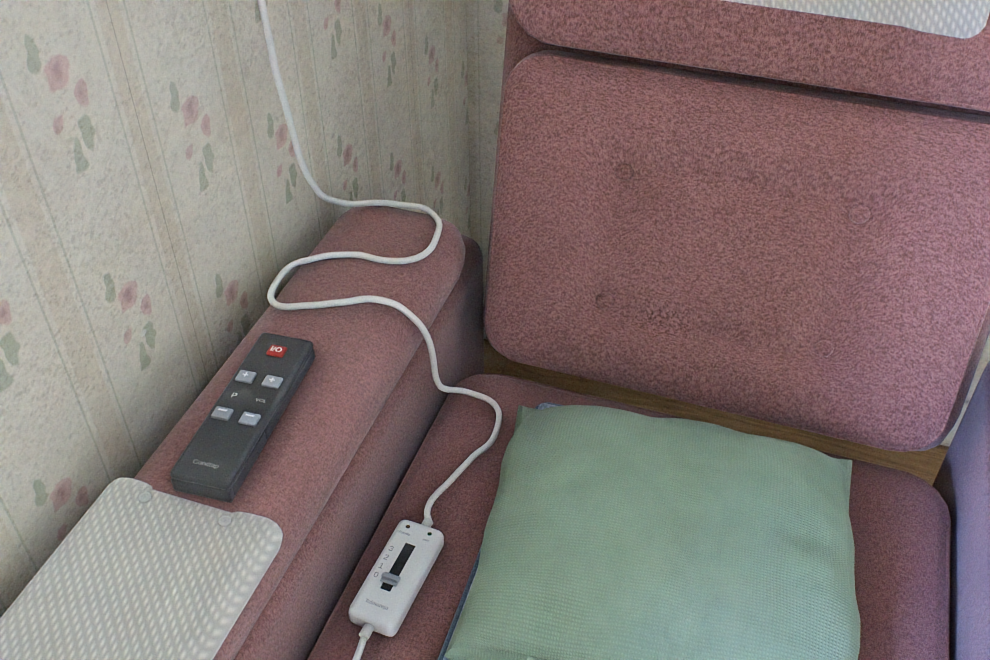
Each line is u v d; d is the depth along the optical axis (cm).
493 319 109.6
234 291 99.8
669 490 87.2
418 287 99.3
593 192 99.2
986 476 92.7
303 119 105.7
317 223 114.3
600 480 87.7
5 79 65.6
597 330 105.4
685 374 104.5
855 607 82.4
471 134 159.1
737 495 86.8
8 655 68.4
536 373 179.0
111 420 84.9
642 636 79.0
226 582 72.7
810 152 90.7
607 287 103.5
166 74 81.7
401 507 98.9
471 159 162.2
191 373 95.4
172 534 75.8
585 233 101.3
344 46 111.1
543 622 80.6
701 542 83.8
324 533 87.7
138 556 74.4
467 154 161.0
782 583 81.2
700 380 104.3
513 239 104.4
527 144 99.3
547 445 92.2
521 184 101.4
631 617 79.8
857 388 98.9
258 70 95.0
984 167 87.0
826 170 91.0
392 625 86.1
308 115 106.5
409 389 101.2
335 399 87.3
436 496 98.2
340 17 108.6
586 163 97.9
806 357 99.8
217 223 94.0
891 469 102.9
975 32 80.9
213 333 97.7
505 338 110.0
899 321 94.7
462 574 92.4
